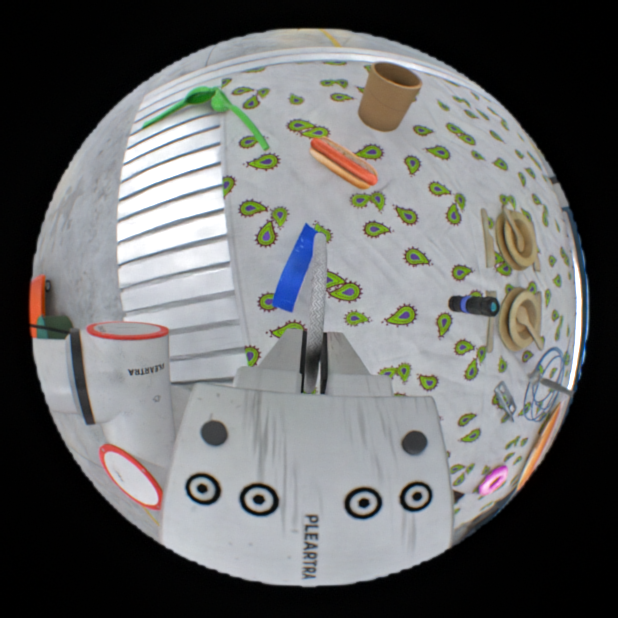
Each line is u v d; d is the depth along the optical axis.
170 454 0.277
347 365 0.093
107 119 1.121
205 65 1.126
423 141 0.423
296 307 0.438
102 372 0.211
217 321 0.439
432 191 0.429
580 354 0.526
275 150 0.423
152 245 0.431
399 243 0.433
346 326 0.440
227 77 0.409
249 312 0.438
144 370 0.248
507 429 0.457
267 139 0.421
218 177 0.426
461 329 0.442
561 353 0.446
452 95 0.413
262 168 0.425
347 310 0.439
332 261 0.434
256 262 0.433
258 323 0.439
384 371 0.445
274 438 0.053
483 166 0.425
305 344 0.109
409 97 0.299
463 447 0.457
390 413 0.059
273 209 0.429
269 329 0.439
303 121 0.420
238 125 0.419
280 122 0.419
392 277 0.436
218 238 0.444
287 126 0.420
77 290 1.205
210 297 0.449
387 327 0.441
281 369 0.089
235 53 1.119
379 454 0.050
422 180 0.427
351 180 0.399
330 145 0.398
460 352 0.445
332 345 0.105
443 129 0.420
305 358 0.103
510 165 0.424
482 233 0.433
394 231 0.432
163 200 0.426
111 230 1.190
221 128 0.418
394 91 0.288
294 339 0.107
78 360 0.190
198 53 1.095
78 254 1.193
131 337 0.236
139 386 0.242
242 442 0.051
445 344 0.443
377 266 0.435
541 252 0.435
